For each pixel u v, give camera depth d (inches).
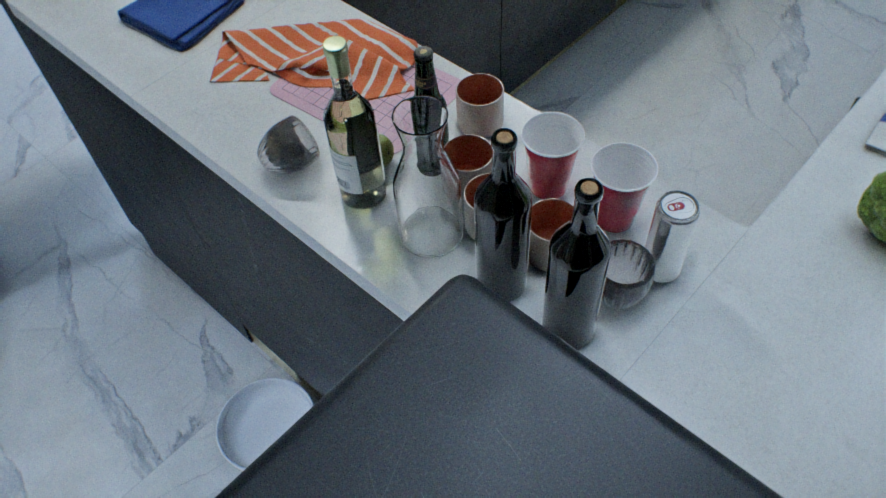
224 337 84.58
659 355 41.24
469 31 85.50
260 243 56.15
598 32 113.06
